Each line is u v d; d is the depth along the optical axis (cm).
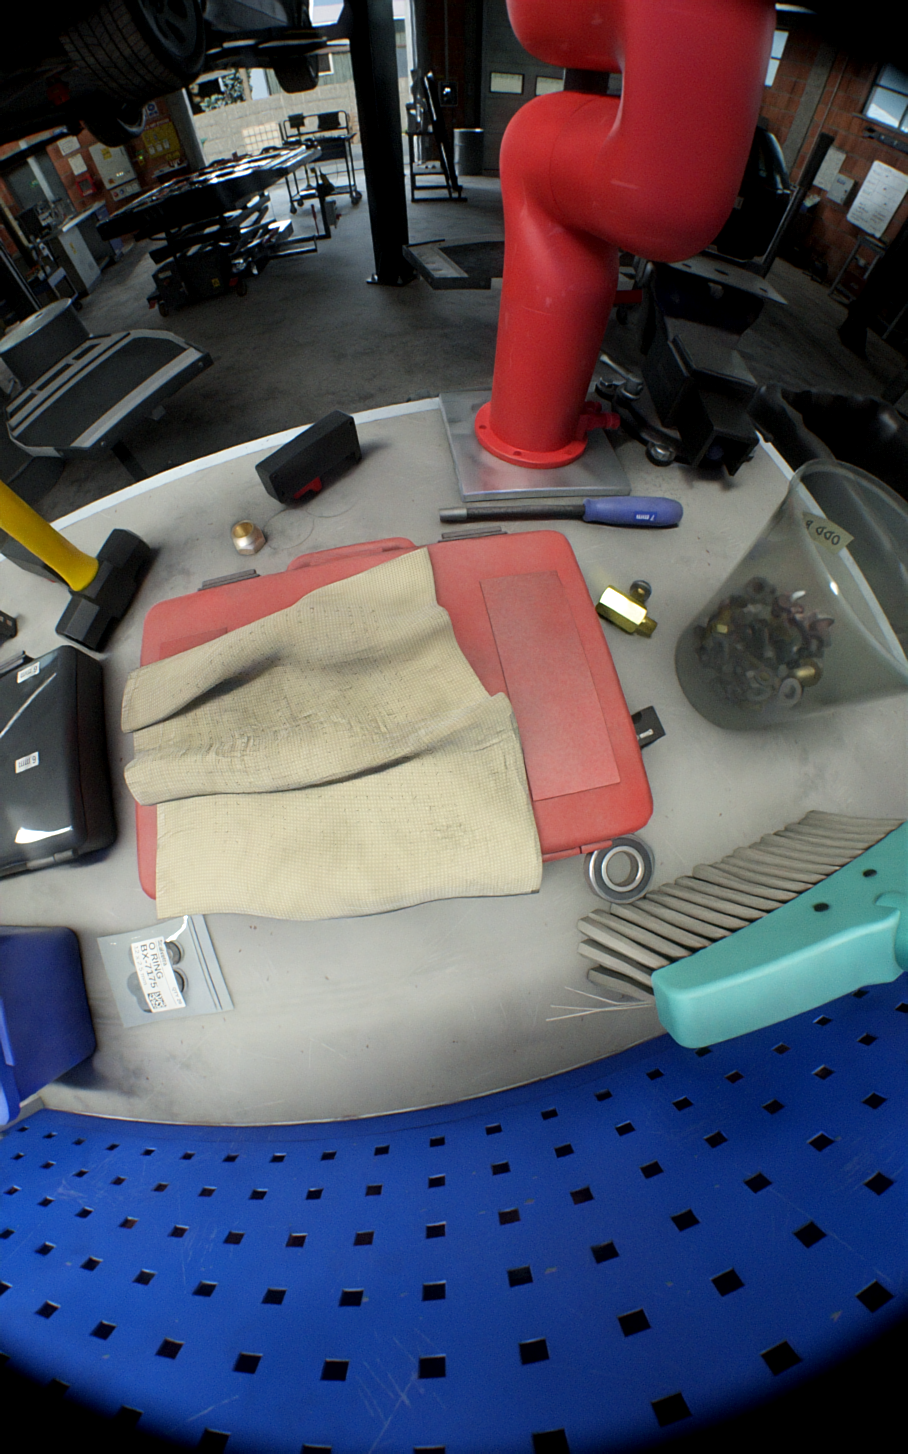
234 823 24.2
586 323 24.8
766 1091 14.0
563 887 28.2
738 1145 11.5
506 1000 25.9
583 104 10.2
